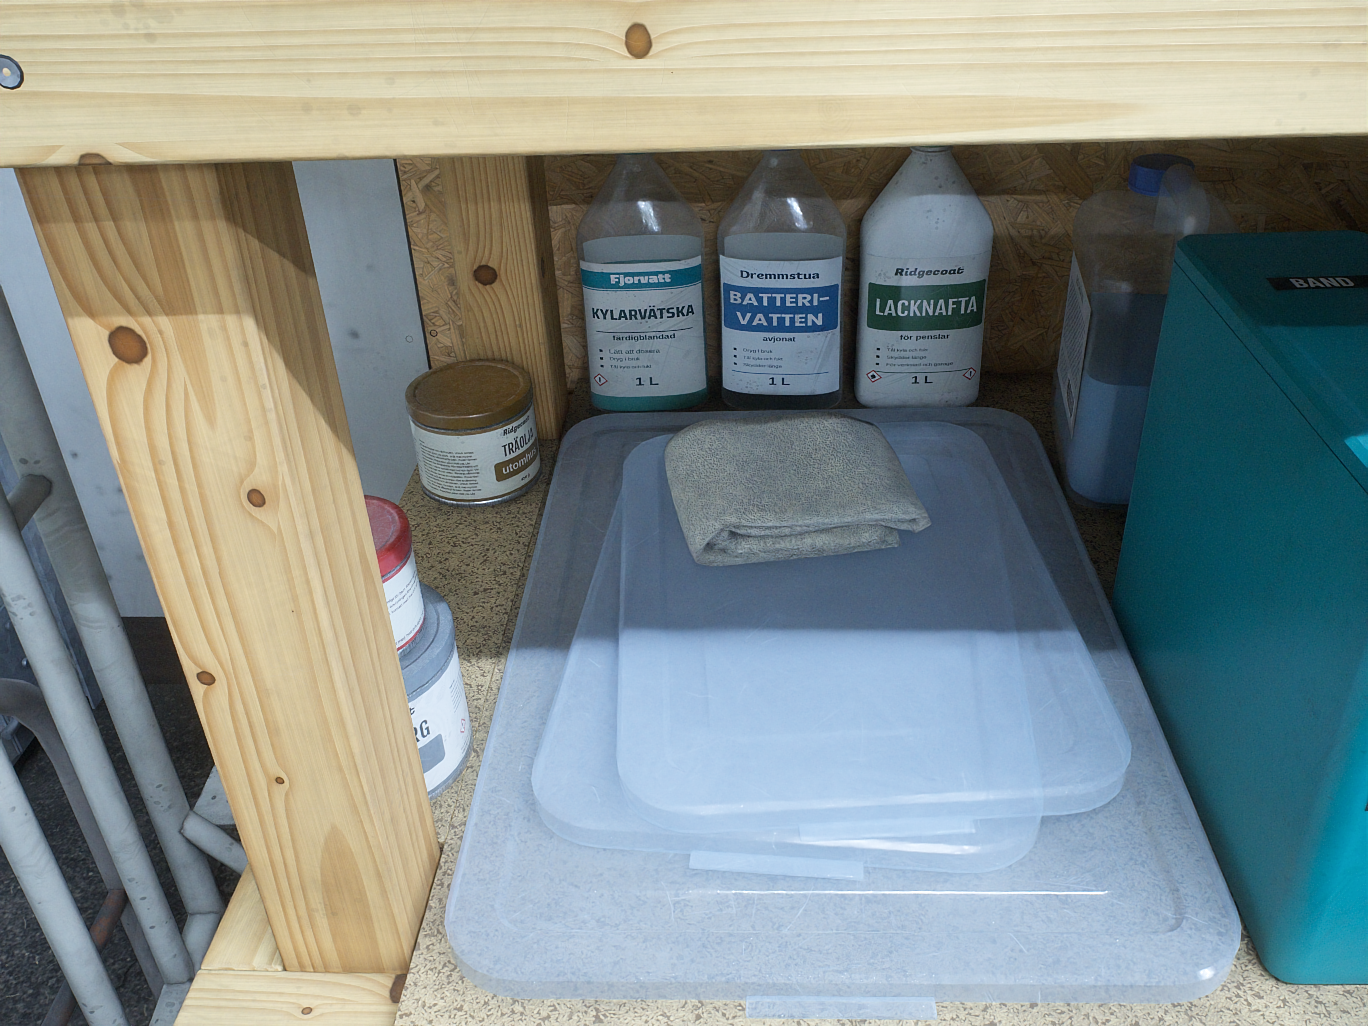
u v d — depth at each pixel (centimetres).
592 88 34.0
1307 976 57.6
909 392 106.3
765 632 82.4
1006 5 32.2
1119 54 32.7
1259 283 63.1
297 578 49.5
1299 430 53.9
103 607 72.9
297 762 55.1
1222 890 63.1
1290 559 55.0
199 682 52.9
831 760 72.0
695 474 85.5
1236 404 60.7
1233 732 61.8
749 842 67.0
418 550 92.4
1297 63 32.6
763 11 32.6
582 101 34.2
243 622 50.9
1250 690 59.7
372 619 56.4
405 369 117.0
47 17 33.7
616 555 90.8
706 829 67.9
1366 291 61.7
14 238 111.9
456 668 70.6
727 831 67.8
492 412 93.3
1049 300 109.7
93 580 71.8
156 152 35.6
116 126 35.3
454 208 95.6
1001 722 74.2
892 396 106.7
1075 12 32.2
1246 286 62.8
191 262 42.3
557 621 84.3
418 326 114.5
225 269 42.4
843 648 80.7
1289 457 54.9
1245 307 60.5
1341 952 56.6
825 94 33.7
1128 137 33.9
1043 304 109.9
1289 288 62.3
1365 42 32.2
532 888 65.0
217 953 64.3
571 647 81.9
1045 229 106.2
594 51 33.4
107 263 42.5
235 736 54.5
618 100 34.1
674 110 34.2
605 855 66.7
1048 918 62.0
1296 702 54.7
